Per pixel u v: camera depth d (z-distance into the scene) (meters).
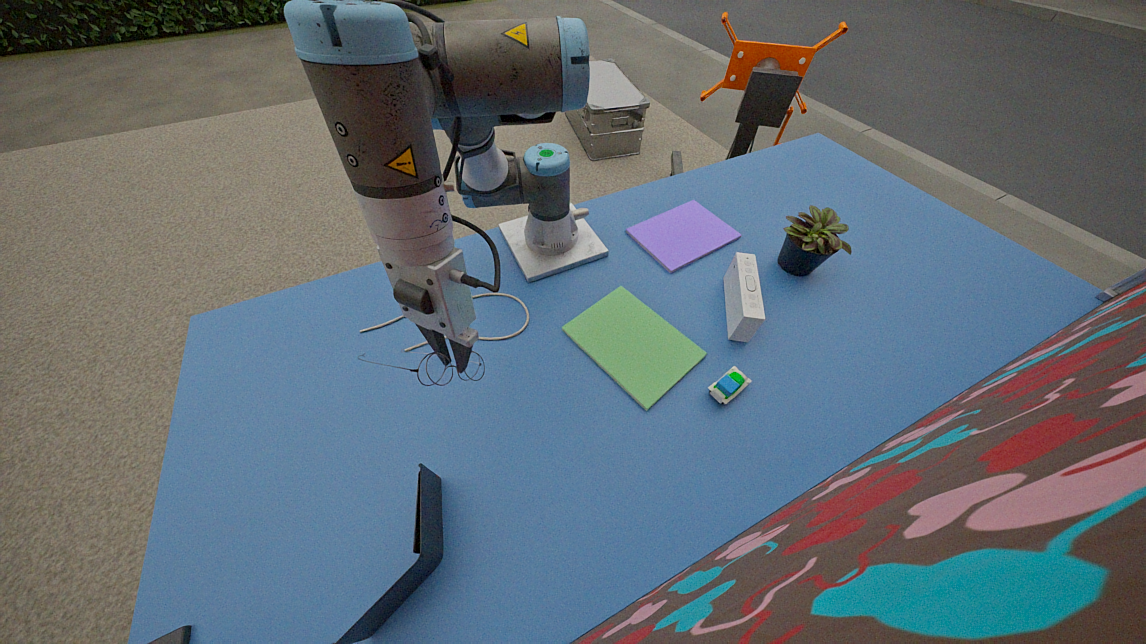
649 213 0.927
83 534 1.191
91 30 3.777
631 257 0.831
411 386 0.636
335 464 0.557
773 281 0.787
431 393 0.628
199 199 2.270
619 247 0.851
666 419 0.601
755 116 1.354
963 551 0.141
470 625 0.445
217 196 2.290
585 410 0.610
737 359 0.670
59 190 2.320
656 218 0.899
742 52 1.425
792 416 0.605
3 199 2.261
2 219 2.146
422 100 0.224
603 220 0.910
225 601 0.458
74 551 1.163
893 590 0.142
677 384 0.639
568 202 0.750
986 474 0.204
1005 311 0.739
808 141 1.145
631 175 2.445
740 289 0.669
